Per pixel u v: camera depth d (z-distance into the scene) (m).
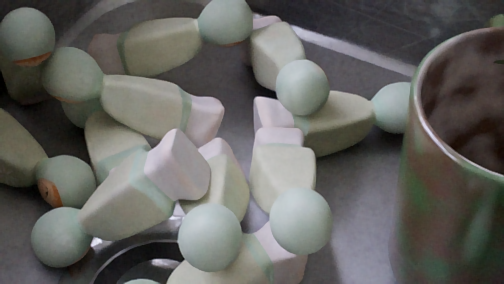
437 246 0.305
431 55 0.304
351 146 0.405
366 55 0.446
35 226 0.351
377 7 0.428
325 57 0.447
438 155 0.277
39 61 0.360
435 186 0.287
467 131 0.350
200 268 0.308
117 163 0.369
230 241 0.303
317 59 0.446
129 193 0.326
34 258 0.365
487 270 0.299
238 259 0.331
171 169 0.320
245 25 0.405
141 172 0.327
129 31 0.417
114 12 0.476
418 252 0.319
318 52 0.450
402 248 0.331
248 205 0.382
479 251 0.293
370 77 0.436
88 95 0.375
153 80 0.391
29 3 0.429
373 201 0.382
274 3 0.460
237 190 0.344
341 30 0.448
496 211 0.275
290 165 0.346
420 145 0.286
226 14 0.401
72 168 0.367
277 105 0.391
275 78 0.399
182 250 0.307
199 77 0.439
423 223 0.305
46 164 0.371
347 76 0.437
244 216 0.378
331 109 0.390
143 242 0.369
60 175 0.365
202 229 0.302
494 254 0.291
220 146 0.369
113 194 0.328
